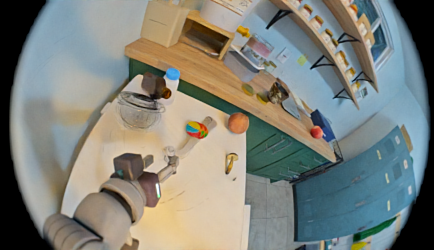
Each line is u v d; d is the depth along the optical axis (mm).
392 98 587
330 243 677
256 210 1196
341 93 901
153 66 410
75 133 236
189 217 241
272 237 1055
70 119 200
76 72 174
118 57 350
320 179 1264
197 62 490
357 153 1109
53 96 111
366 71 548
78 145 260
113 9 178
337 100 976
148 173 114
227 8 410
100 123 239
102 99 359
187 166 311
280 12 567
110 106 277
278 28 660
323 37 486
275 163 1003
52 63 76
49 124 111
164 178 142
